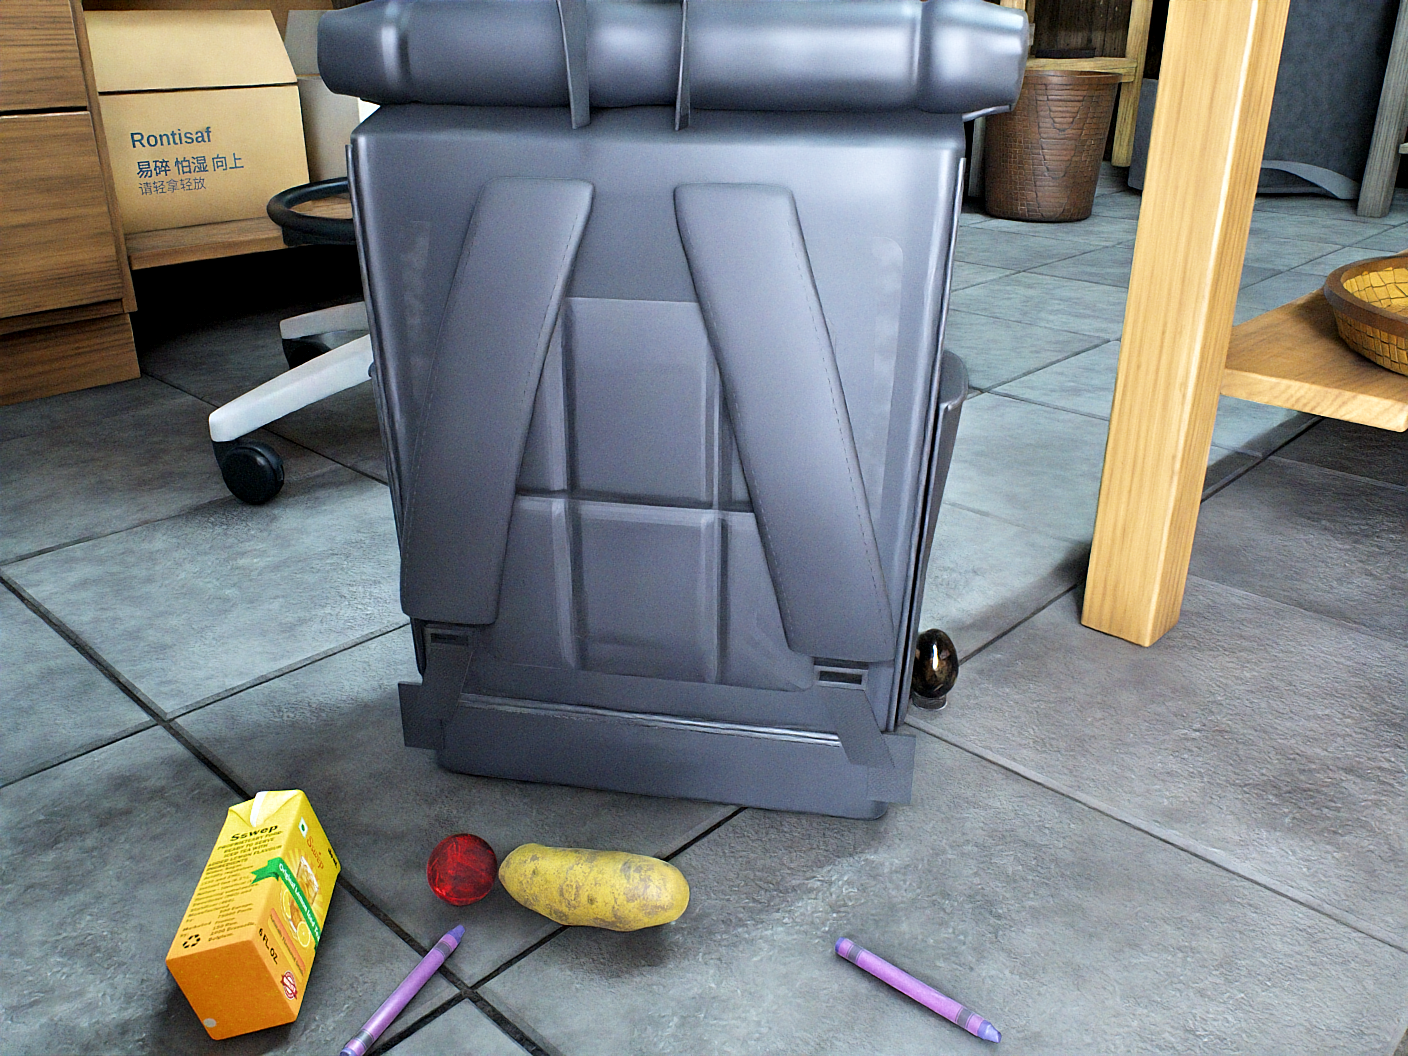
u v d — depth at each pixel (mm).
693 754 681
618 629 646
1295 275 2085
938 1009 545
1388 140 2603
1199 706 793
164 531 1058
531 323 570
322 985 565
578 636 657
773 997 559
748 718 666
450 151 576
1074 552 1018
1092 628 889
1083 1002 556
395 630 899
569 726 690
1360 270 944
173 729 774
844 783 669
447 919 608
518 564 643
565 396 602
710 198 543
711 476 603
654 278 577
